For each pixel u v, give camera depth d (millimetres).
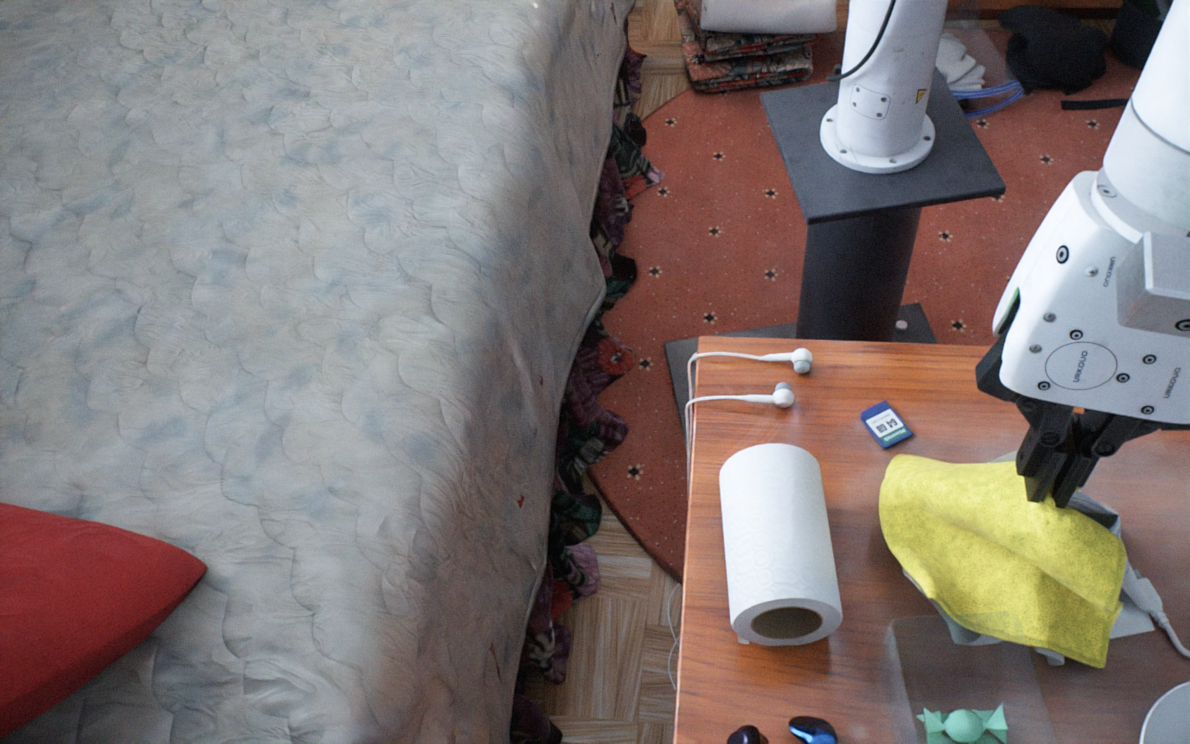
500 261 1205
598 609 1425
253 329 1117
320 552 929
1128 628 579
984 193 1061
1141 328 350
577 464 1565
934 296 1726
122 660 883
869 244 1161
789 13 2013
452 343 1096
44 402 1077
